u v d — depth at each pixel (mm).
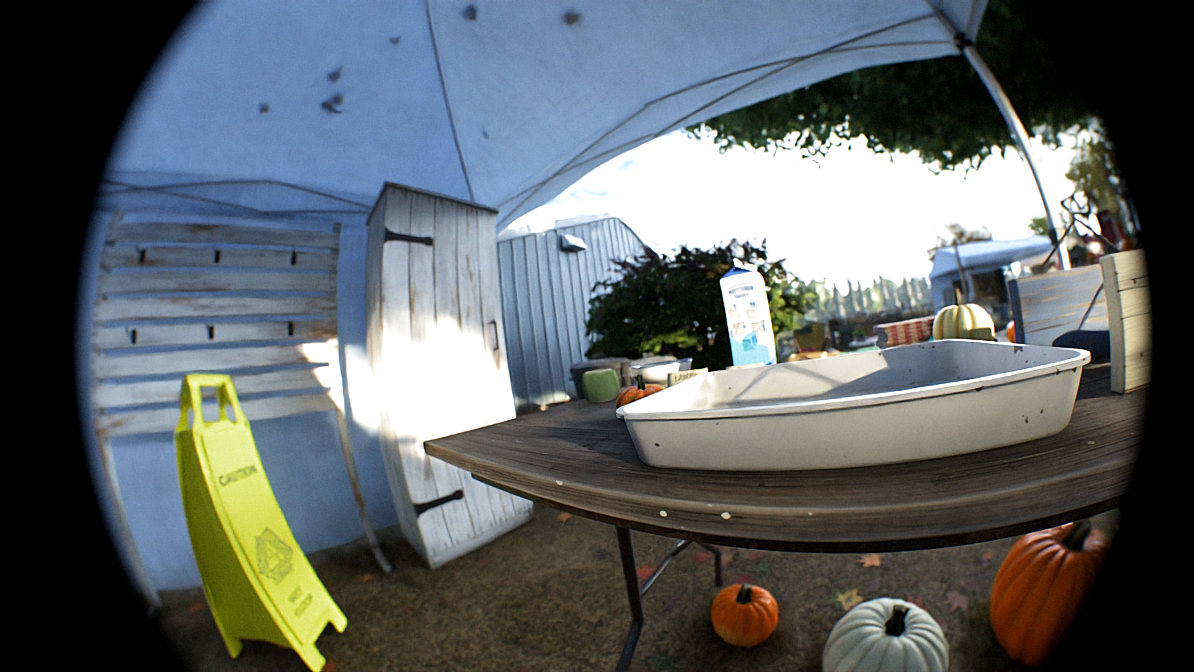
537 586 936
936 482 98
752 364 530
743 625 537
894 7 457
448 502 1137
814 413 156
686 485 190
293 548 540
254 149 697
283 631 325
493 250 1555
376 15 638
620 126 1326
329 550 987
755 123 3107
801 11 647
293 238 956
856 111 2537
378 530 1291
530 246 5571
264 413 799
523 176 1717
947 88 1235
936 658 189
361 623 595
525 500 1480
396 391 1055
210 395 596
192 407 346
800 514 128
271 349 862
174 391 451
